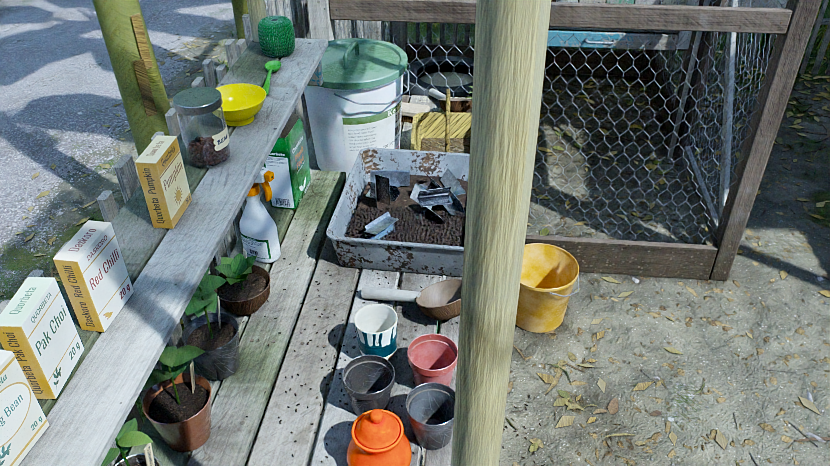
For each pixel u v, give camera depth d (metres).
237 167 1.209
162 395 1.178
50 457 0.744
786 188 3.342
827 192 3.313
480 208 0.380
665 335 2.570
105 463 0.951
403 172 1.747
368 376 1.266
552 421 2.265
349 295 1.494
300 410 1.251
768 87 2.321
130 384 0.823
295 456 1.174
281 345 1.378
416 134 2.087
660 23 2.227
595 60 4.320
